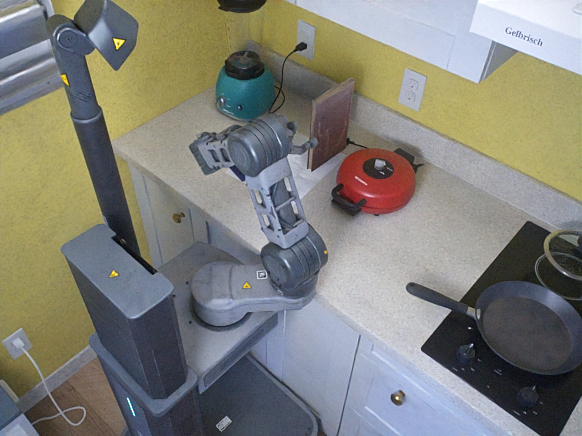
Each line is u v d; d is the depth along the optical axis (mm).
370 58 1633
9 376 1905
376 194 1449
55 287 1851
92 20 832
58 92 1483
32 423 1933
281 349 1764
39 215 1646
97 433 2004
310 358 1670
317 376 1705
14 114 1420
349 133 1753
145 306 904
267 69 1739
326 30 1691
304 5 1267
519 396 1139
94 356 2201
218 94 1756
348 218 1498
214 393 1845
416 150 1676
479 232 1472
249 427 1769
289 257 1138
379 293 1330
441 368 1200
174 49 1711
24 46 1260
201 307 1233
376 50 1602
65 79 878
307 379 1770
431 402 1319
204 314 1247
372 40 1593
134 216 1964
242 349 1279
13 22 1224
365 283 1350
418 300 1319
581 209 1410
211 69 1878
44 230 1690
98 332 1151
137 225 2001
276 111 1827
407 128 1654
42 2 1281
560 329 1259
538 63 1303
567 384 1173
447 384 1175
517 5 829
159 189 1761
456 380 1181
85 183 1716
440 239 1452
